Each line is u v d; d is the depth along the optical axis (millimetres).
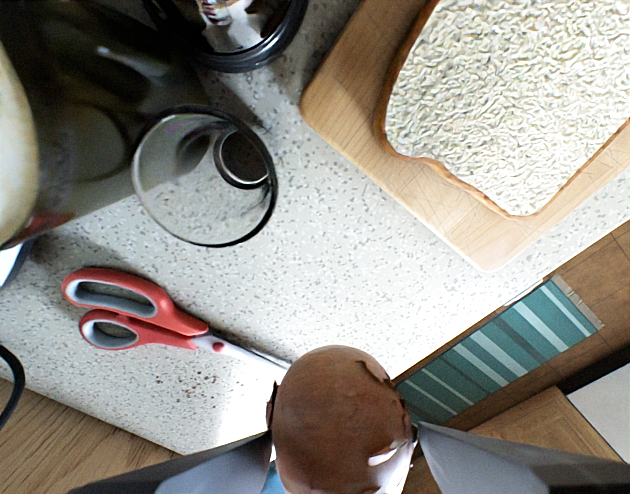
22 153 58
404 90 119
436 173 146
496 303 205
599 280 1293
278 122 150
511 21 109
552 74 117
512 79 117
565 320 1390
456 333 218
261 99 146
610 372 1455
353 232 179
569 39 111
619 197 170
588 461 61
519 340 1446
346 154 143
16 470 210
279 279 194
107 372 234
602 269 1266
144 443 276
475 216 158
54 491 216
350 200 170
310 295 201
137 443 272
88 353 224
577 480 55
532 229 162
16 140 56
